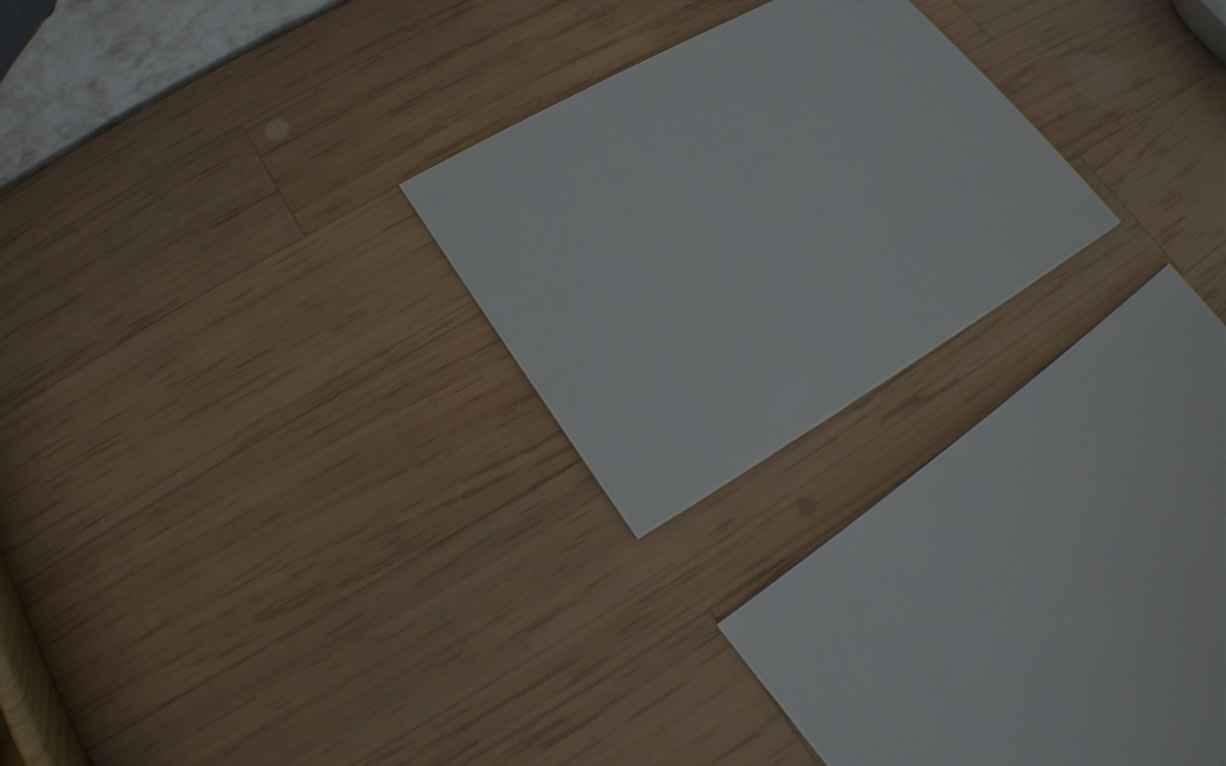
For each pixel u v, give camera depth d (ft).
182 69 0.976
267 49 0.993
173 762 0.722
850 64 0.983
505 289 0.879
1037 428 0.833
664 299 0.877
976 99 0.969
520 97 0.966
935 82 0.976
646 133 0.945
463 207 0.912
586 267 0.888
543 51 0.989
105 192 0.925
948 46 0.996
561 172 0.927
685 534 0.801
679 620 0.774
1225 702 0.739
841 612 0.773
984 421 0.836
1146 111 0.977
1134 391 0.848
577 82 0.973
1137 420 0.837
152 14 0.905
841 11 1.011
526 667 0.759
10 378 0.846
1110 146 0.957
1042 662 0.756
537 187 0.920
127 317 0.871
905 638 0.765
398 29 1.001
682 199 0.917
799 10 1.010
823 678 0.753
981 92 0.973
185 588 0.777
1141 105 0.980
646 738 0.739
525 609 0.776
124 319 0.870
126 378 0.848
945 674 0.754
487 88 0.970
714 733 0.741
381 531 0.799
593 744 0.737
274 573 0.783
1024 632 0.766
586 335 0.863
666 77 0.972
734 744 0.737
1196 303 0.884
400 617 0.772
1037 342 0.870
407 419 0.836
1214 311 0.885
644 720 0.744
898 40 0.997
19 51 0.171
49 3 0.170
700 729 0.742
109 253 0.898
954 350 0.865
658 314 0.871
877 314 0.873
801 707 0.744
